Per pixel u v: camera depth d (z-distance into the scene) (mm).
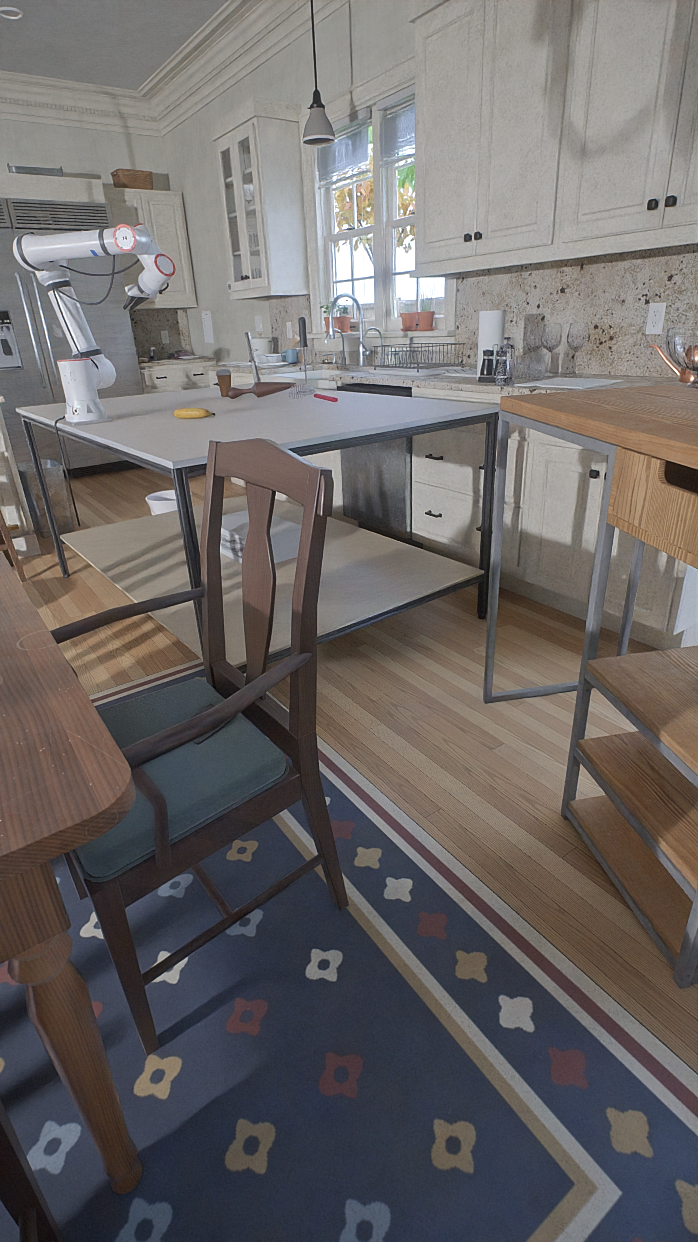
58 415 2629
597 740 1479
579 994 1183
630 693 1263
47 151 5201
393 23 3199
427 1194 923
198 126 5067
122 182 5345
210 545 1301
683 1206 898
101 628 2751
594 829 1478
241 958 1280
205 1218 909
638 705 1224
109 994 1223
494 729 1957
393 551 2822
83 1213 920
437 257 2955
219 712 933
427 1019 1153
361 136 3618
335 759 1849
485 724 1983
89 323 5185
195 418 2349
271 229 4132
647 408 1359
